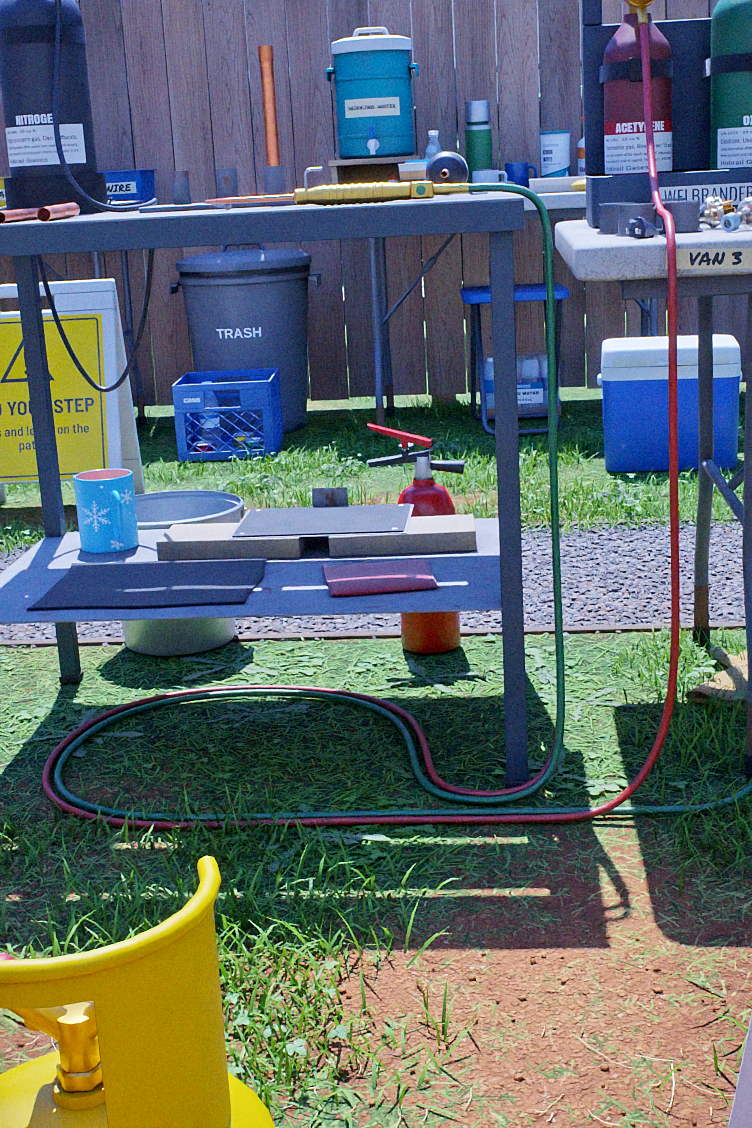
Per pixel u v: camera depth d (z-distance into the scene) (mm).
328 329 5450
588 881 1822
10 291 3862
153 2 5205
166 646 2752
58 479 2567
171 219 1912
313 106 5251
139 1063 809
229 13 5193
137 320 5497
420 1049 1497
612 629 2772
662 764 2150
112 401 3855
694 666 2534
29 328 2486
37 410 2522
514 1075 1446
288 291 4925
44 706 2544
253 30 5201
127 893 1807
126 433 4095
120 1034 800
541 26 5124
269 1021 1525
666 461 4119
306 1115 1401
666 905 1754
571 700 2425
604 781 2101
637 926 1711
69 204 2070
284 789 2145
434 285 5378
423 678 2579
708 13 5070
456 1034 1519
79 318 3857
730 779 2097
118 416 3858
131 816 2057
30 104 2254
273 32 5198
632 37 2234
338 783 2156
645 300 5052
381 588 2125
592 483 3933
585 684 2506
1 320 3862
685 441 4096
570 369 5419
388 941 1699
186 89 5271
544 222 1938
